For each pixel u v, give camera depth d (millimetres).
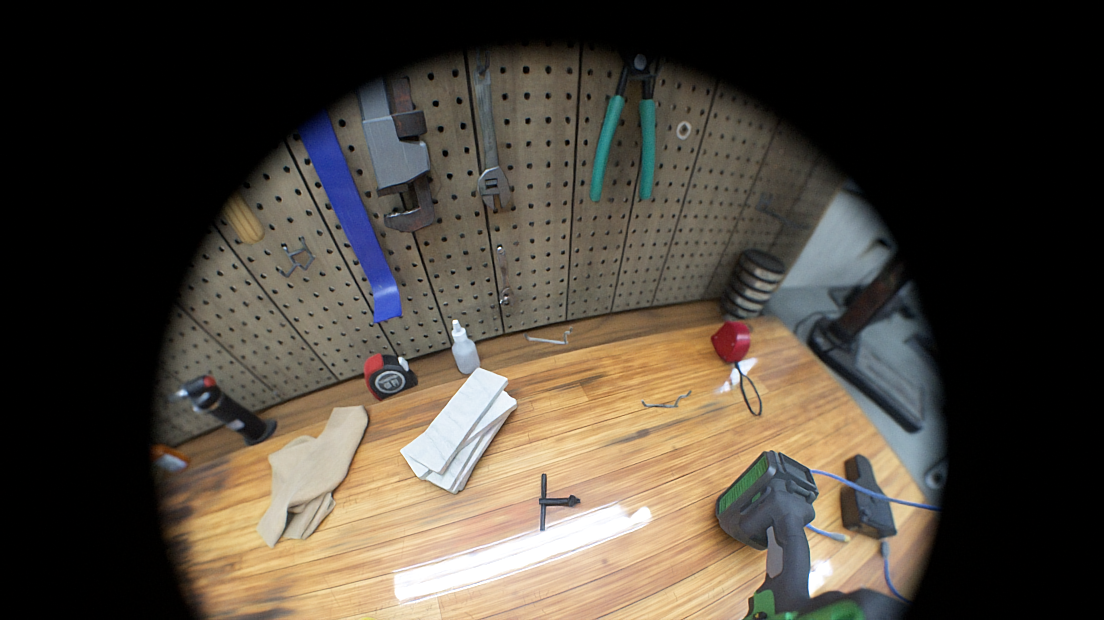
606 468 348
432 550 296
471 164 261
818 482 333
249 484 327
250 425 375
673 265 478
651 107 228
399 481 336
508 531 308
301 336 355
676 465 350
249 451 354
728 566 284
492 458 354
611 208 356
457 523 312
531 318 494
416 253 329
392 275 331
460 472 315
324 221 252
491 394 343
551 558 294
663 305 584
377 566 284
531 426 378
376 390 420
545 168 288
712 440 368
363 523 308
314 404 443
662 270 483
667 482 338
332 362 416
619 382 419
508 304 453
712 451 360
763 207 400
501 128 237
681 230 415
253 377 367
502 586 279
